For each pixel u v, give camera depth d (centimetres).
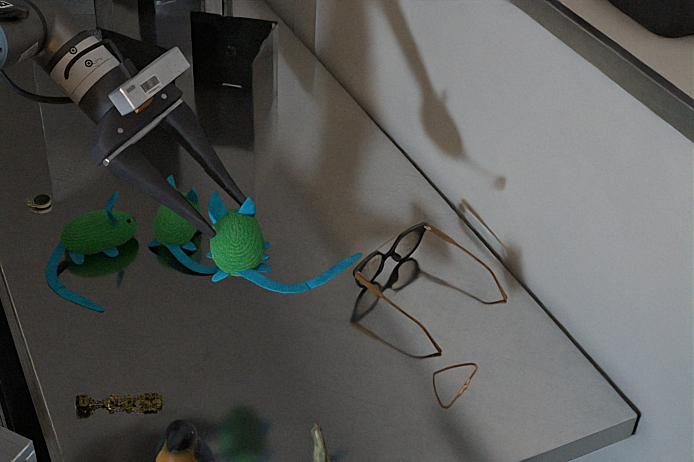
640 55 101.9
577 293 120.1
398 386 115.4
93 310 123.0
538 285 127.7
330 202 142.2
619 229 109.7
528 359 119.7
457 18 130.0
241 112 159.7
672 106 96.2
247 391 113.9
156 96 107.4
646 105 99.6
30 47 99.7
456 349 120.5
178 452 90.2
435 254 134.2
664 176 100.9
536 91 117.8
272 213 139.7
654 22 104.7
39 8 101.4
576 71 109.9
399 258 130.7
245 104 161.6
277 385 114.8
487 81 127.1
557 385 116.6
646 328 109.5
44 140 151.3
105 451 106.3
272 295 126.6
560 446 109.8
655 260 105.3
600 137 108.9
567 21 107.9
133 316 122.5
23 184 142.5
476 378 116.9
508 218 130.5
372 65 156.6
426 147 146.7
